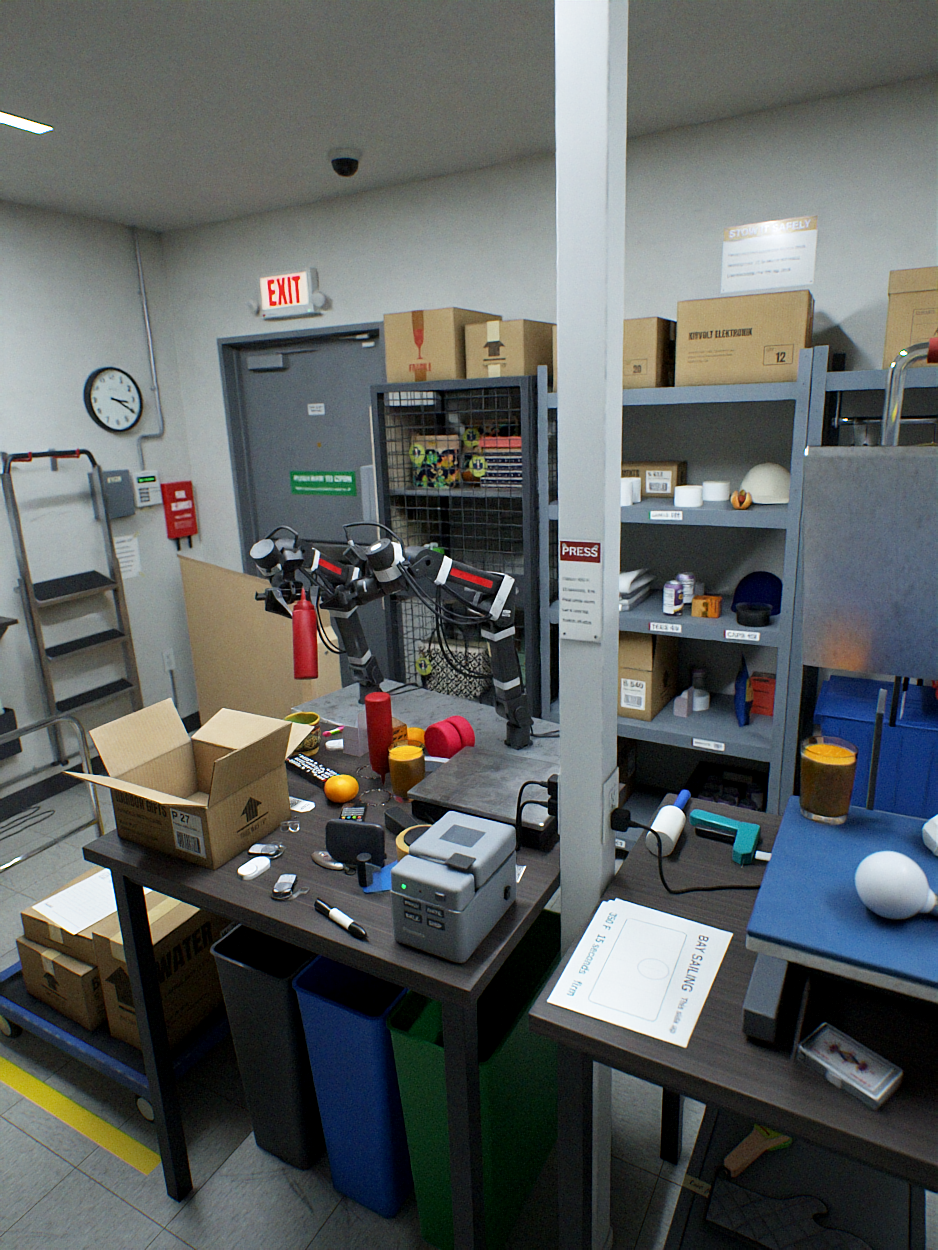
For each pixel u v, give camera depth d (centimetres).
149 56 200.4
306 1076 174.8
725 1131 138.1
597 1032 103.0
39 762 361.5
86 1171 183.7
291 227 352.6
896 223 244.0
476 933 118.1
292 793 171.0
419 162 294.6
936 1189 88.6
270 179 308.9
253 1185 178.9
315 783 173.9
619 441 119.0
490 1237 155.9
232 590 341.3
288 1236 167.5
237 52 200.0
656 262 281.1
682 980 111.4
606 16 100.0
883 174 242.6
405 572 174.1
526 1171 169.7
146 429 394.3
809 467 99.5
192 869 143.6
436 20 187.3
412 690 242.9
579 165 106.0
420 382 282.9
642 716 283.5
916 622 108.4
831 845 112.3
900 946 91.4
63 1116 198.4
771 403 274.0
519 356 271.0
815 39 204.8
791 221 257.4
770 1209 121.8
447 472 301.9
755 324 236.1
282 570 188.0
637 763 334.1
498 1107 148.6
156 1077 166.6
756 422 277.9
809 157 250.9
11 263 328.8
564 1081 110.5
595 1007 107.0
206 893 136.4
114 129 249.7
